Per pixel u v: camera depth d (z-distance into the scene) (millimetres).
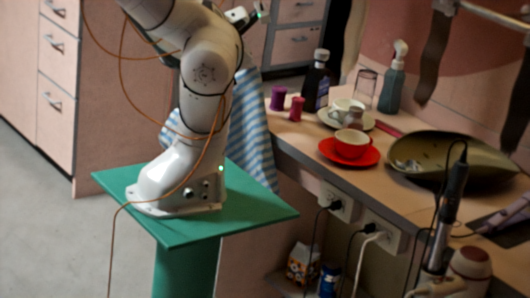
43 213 3413
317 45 5116
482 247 1920
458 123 2439
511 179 2260
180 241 1751
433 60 2282
